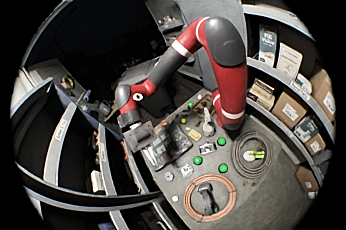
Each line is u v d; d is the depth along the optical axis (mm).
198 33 162
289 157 421
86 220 161
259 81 464
